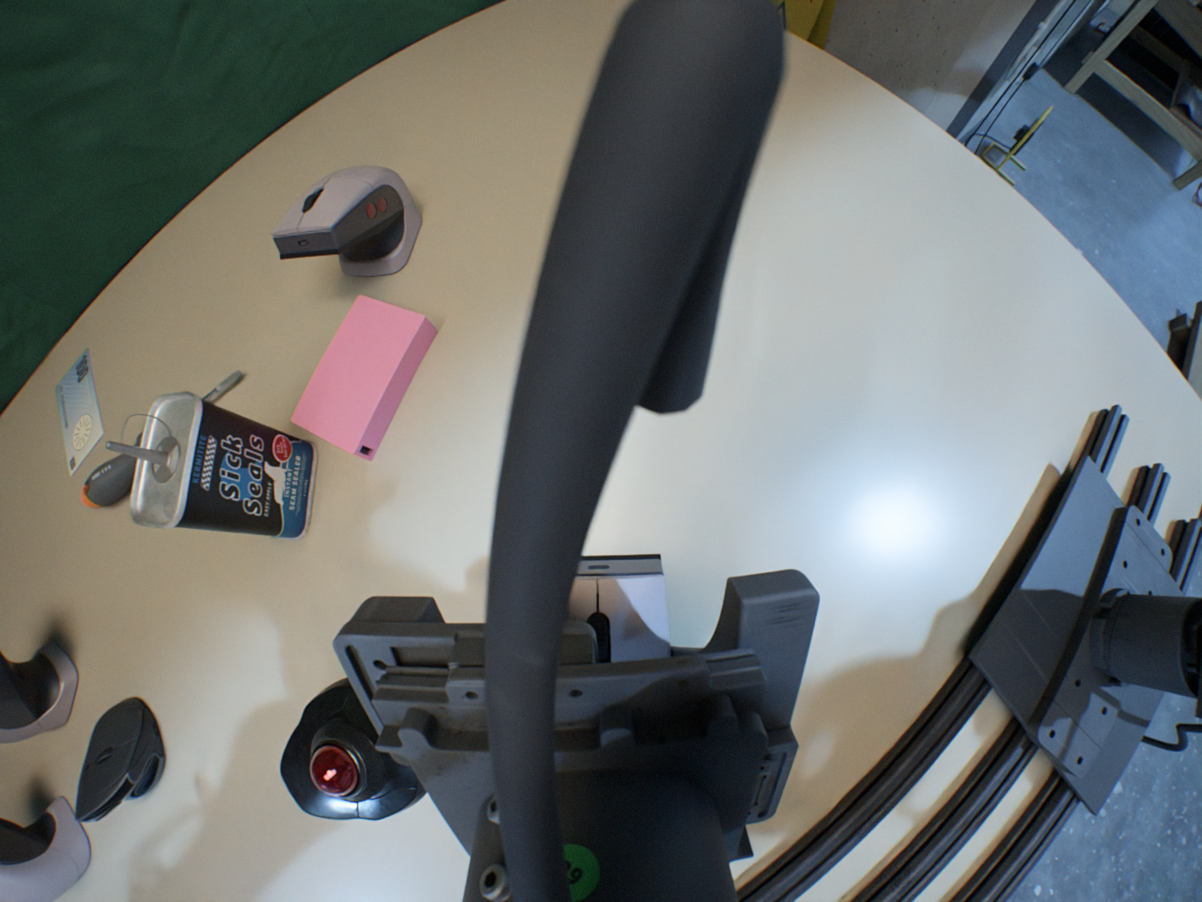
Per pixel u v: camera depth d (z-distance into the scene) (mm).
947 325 287
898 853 195
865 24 1053
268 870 195
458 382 281
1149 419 264
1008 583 238
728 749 72
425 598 95
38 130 197
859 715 223
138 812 199
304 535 256
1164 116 1235
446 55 390
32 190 221
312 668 235
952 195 323
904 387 275
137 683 227
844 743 219
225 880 190
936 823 194
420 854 204
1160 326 1124
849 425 269
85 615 239
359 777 189
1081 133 1425
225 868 193
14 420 293
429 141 346
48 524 261
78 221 270
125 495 267
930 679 226
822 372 278
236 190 350
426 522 259
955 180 328
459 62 383
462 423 274
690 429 270
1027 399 271
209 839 198
